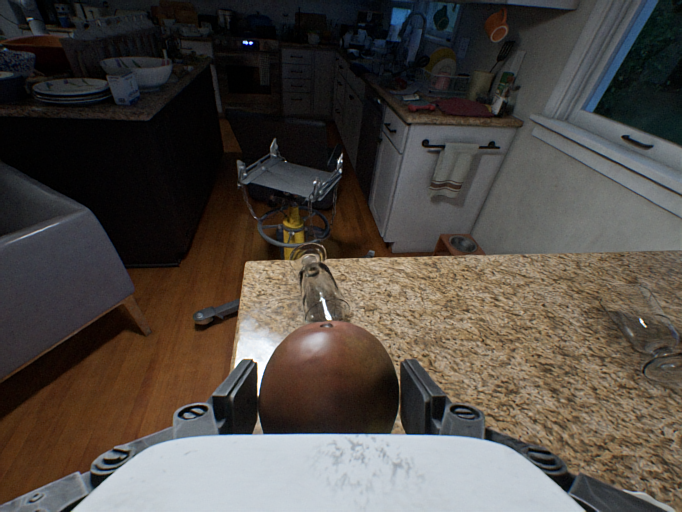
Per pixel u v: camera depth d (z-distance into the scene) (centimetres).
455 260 68.7
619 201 114.7
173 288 174.9
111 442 114.4
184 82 179.8
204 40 347.4
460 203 192.2
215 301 169.6
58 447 112.1
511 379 47.1
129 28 199.7
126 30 191.5
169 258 185.6
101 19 328.8
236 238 214.4
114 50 163.1
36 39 179.3
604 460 39.2
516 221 167.0
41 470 106.5
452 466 6.3
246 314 53.3
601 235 121.6
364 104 241.2
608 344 53.5
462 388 45.4
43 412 120.7
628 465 38.9
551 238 144.9
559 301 60.8
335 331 13.7
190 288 175.8
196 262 192.8
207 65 231.5
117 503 5.4
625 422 43.1
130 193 156.4
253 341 49.2
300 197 127.2
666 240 100.6
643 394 46.6
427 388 11.2
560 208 139.7
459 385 45.8
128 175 150.2
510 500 5.5
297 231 140.9
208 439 7.5
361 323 53.4
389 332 52.3
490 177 182.1
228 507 5.2
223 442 7.3
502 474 6.2
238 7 380.2
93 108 128.7
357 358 12.8
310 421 11.6
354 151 285.6
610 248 118.3
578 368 49.4
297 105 405.0
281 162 138.8
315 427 11.5
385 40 316.4
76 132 134.8
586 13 125.4
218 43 347.5
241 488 5.6
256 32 357.2
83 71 147.7
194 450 7.0
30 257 94.8
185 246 183.2
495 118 159.8
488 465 6.5
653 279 68.2
